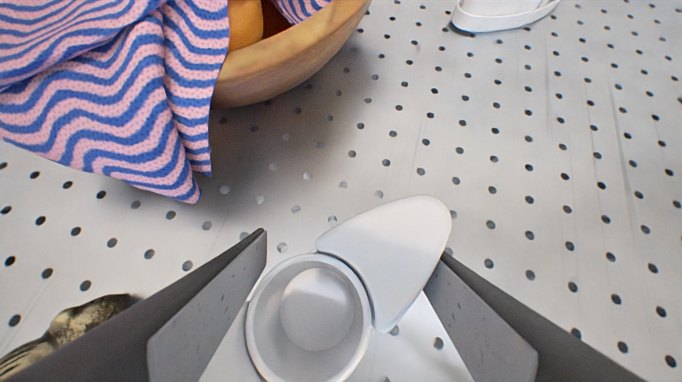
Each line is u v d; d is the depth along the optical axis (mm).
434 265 82
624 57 233
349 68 218
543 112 206
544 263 160
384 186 177
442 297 80
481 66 223
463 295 67
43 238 157
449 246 162
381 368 137
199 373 58
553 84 218
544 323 50
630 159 191
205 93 109
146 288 148
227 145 186
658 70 227
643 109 210
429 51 228
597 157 195
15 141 107
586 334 146
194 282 60
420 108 204
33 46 95
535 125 201
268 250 158
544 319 51
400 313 84
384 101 205
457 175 182
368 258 89
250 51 116
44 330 139
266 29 180
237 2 119
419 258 83
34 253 154
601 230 169
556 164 188
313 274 144
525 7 227
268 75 122
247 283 87
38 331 139
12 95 103
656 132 201
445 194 176
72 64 103
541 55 230
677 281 158
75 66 103
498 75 220
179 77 107
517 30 242
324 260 98
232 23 120
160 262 154
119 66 100
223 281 68
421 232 84
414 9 250
